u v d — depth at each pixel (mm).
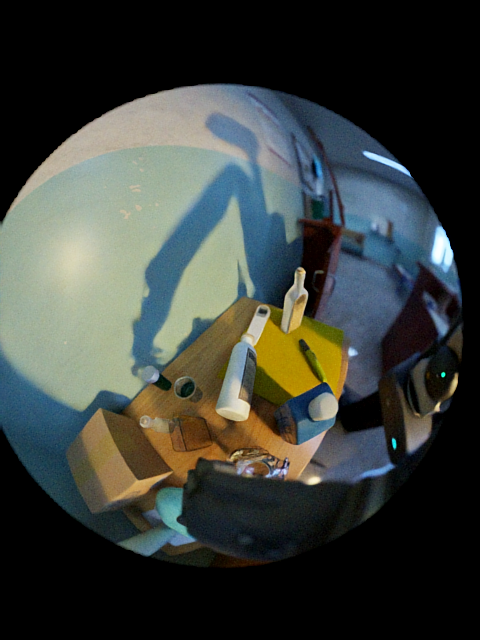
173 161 139
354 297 1363
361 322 1070
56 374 131
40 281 77
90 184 66
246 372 228
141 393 322
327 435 418
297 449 168
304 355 310
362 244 1962
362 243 1941
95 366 214
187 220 257
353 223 1894
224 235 362
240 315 464
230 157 207
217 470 55
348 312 1222
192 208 248
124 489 66
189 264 321
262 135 173
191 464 183
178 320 367
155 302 293
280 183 439
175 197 204
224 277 441
